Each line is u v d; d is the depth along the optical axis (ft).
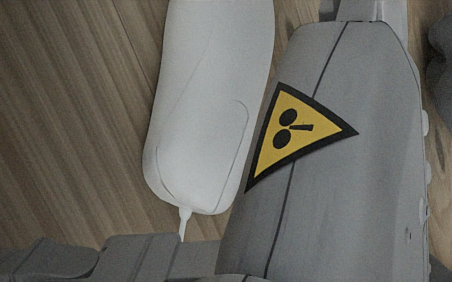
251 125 1.044
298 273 0.430
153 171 0.968
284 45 1.292
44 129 0.864
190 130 0.965
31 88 0.847
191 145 0.966
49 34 0.866
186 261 0.541
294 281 0.428
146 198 1.010
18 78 0.832
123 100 0.969
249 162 0.506
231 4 0.988
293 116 0.501
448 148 1.984
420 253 0.586
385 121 0.497
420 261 0.587
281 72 0.552
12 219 0.831
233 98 0.995
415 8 1.770
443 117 1.701
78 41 0.903
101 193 0.941
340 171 0.461
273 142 0.496
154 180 0.976
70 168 0.898
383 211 0.467
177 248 0.558
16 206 0.835
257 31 1.024
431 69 1.792
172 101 0.972
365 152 0.468
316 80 0.522
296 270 0.431
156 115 0.989
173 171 0.962
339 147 0.470
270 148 0.494
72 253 0.585
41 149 0.861
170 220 1.053
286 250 0.443
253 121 1.048
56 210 0.882
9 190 0.827
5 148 0.821
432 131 1.886
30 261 0.589
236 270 0.451
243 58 1.000
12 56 0.825
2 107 0.816
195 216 1.100
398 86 0.533
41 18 0.856
